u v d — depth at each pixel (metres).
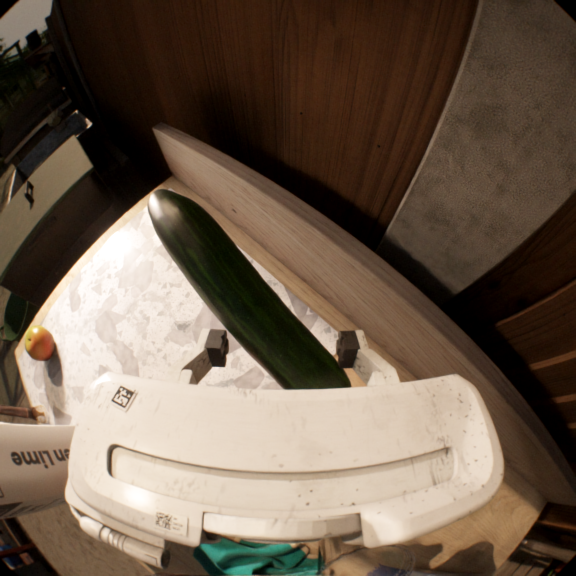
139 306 0.316
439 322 0.184
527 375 0.214
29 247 0.355
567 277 0.118
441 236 0.198
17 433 0.081
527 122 0.068
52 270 0.464
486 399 0.177
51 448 0.111
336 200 0.330
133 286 0.328
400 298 0.194
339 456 0.076
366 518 0.054
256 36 0.172
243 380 0.281
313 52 0.159
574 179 0.060
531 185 0.095
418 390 0.098
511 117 0.076
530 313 0.173
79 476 0.052
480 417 0.077
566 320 0.131
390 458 0.073
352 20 0.109
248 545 0.186
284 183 0.370
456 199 0.159
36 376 0.262
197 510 0.056
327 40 0.140
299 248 0.268
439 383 0.100
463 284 0.212
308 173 0.320
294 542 0.050
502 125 0.086
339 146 0.250
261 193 0.238
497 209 0.132
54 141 0.767
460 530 0.168
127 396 0.091
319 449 0.079
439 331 0.181
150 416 0.085
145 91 0.423
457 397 0.091
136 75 0.390
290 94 0.222
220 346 0.133
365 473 0.071
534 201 0.099
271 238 0.304
